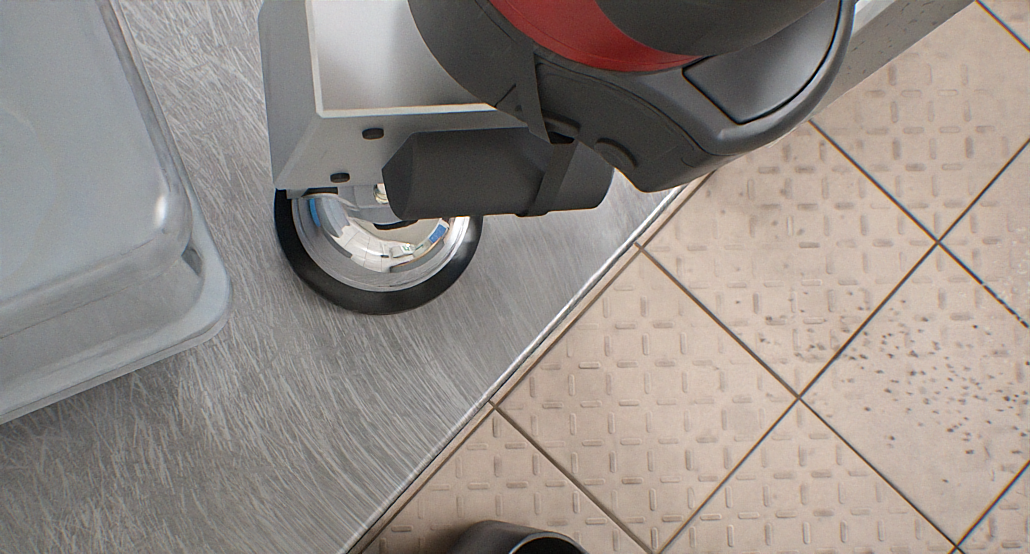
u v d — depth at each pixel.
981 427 1.594
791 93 0.376
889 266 1.600
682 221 1.588
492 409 1.558
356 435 0.646
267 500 0.641
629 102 0.377
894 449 1.585
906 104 1.616
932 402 1.592
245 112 0.654
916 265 1.604
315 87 0.427
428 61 0.434
